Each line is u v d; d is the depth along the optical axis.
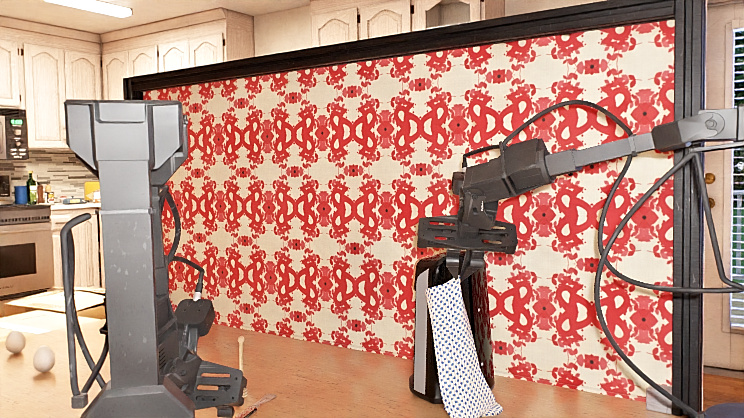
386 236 1.403
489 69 1.246
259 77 1.597
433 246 0.977
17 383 1.266
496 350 1.267
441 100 1.309
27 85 5.310
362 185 1.433
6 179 5.407
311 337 1.543
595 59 1.130
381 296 1.419
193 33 5.219
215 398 0.840
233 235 1.680
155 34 5.478
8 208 4.853
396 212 1.385
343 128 1.456
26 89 5.309
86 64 5.748
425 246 0.978
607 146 0.796
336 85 1.461
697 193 1.013
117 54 5.737
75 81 5.667
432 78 1.318
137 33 5.585
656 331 1.095
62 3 4.582
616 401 1.117
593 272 1.151
